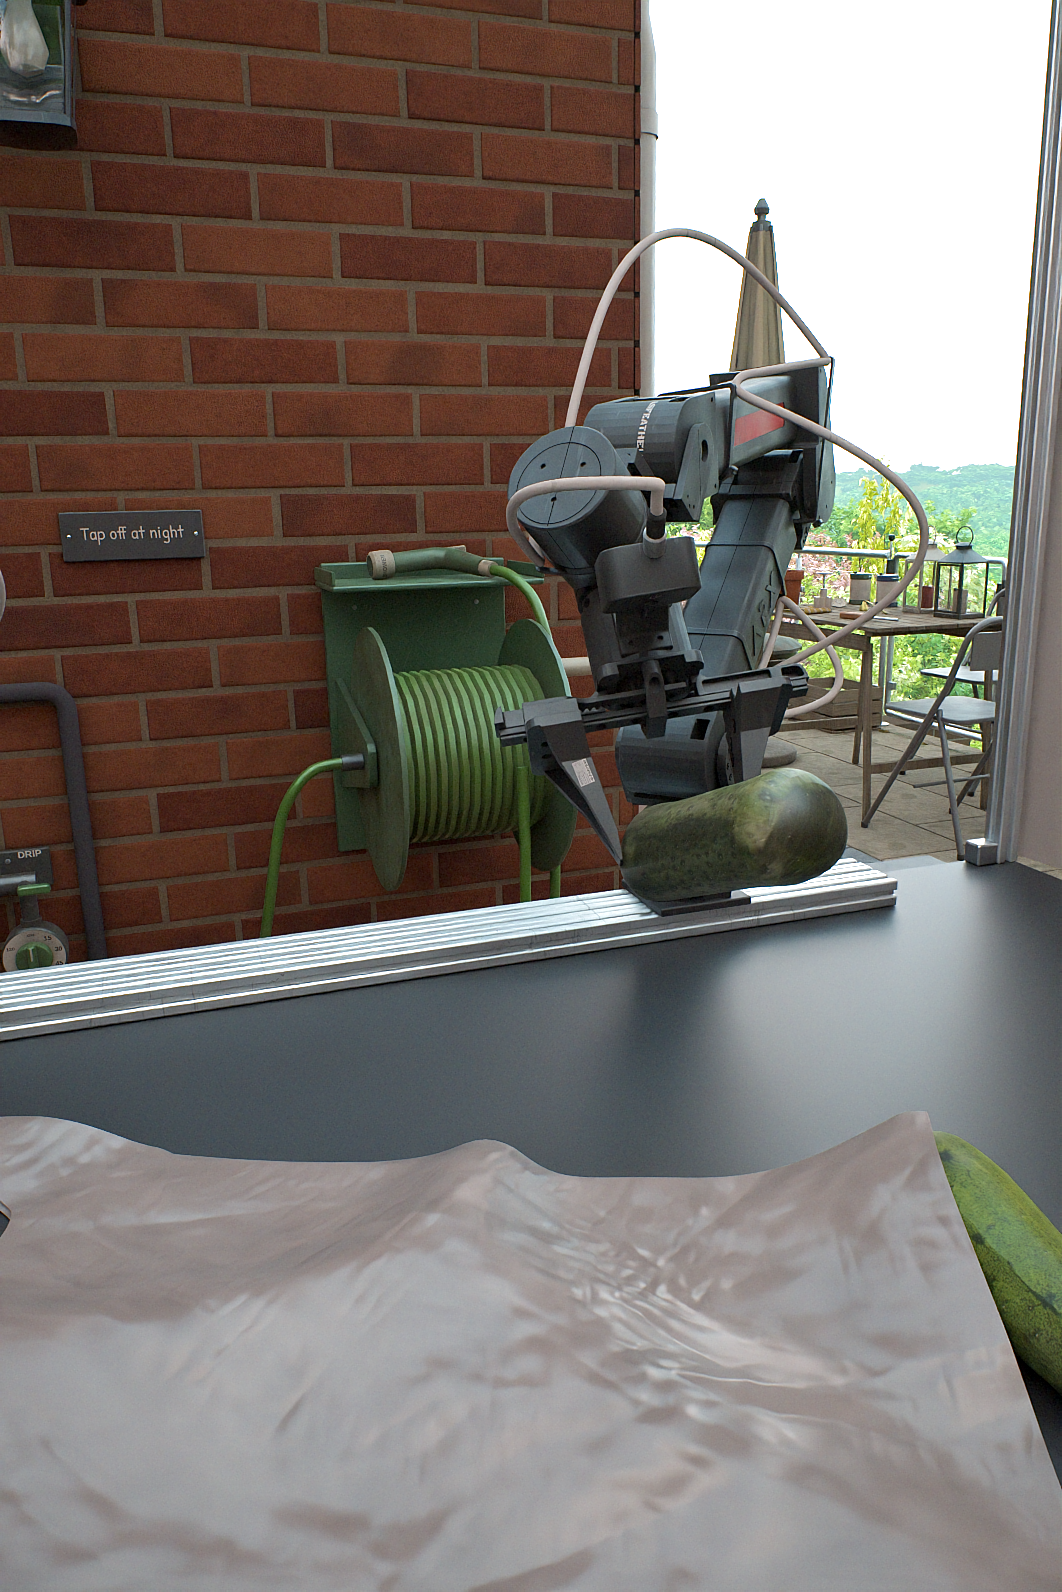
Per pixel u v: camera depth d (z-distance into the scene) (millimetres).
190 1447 352
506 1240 430
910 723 6067
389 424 1733
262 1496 339
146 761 1733
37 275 1536
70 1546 320
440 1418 359
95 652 1674
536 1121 553
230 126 1568
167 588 1685
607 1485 333
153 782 1743
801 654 789
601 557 537
